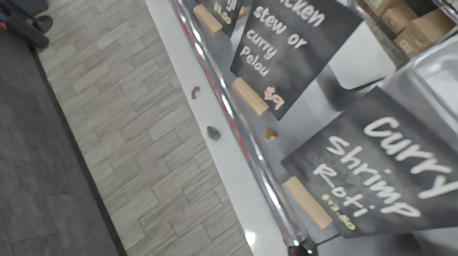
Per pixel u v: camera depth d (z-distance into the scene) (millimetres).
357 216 444
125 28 2746
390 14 1990
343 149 403
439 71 413
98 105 2473
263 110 604
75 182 1992
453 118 342
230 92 633
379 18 2277
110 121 2390
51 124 2214
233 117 602
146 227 2011
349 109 361
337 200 468
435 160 297
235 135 599
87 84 2580
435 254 417
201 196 2021
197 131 2210
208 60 666
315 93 618
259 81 592
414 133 303
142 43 2637
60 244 1491
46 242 1416
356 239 504
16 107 1938
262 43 527
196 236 1927
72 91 2582
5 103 1856
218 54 702
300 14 424
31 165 1690
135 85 2478
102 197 2155
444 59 417
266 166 555
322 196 498
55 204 1658
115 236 1999
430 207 327
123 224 2049
